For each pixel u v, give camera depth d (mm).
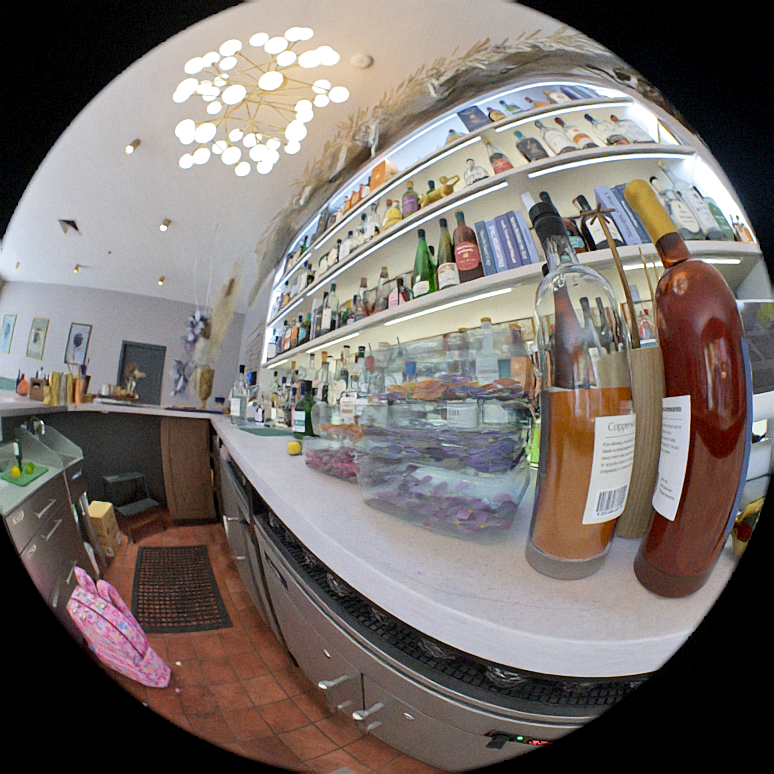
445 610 87
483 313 670
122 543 636
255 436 742
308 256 1426
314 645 253
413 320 772
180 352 3450
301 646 305
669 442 56
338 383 995
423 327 837
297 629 310
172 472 1297
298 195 1259
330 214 1305
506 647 53
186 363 1552
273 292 1896
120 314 2417
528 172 395
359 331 879
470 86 407
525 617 63
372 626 188
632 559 60
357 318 1030
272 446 597
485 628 67
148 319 2911
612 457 82
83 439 726
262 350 1815
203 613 516
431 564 137
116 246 1338
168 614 371
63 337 1332
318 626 240
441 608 89
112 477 858
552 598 69
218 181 1227
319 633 238
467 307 639
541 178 398
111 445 1046
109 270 1678
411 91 477
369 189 990
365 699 128
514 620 64
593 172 279
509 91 337
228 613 599
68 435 551
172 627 304
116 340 2389
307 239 1612
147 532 937
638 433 105
